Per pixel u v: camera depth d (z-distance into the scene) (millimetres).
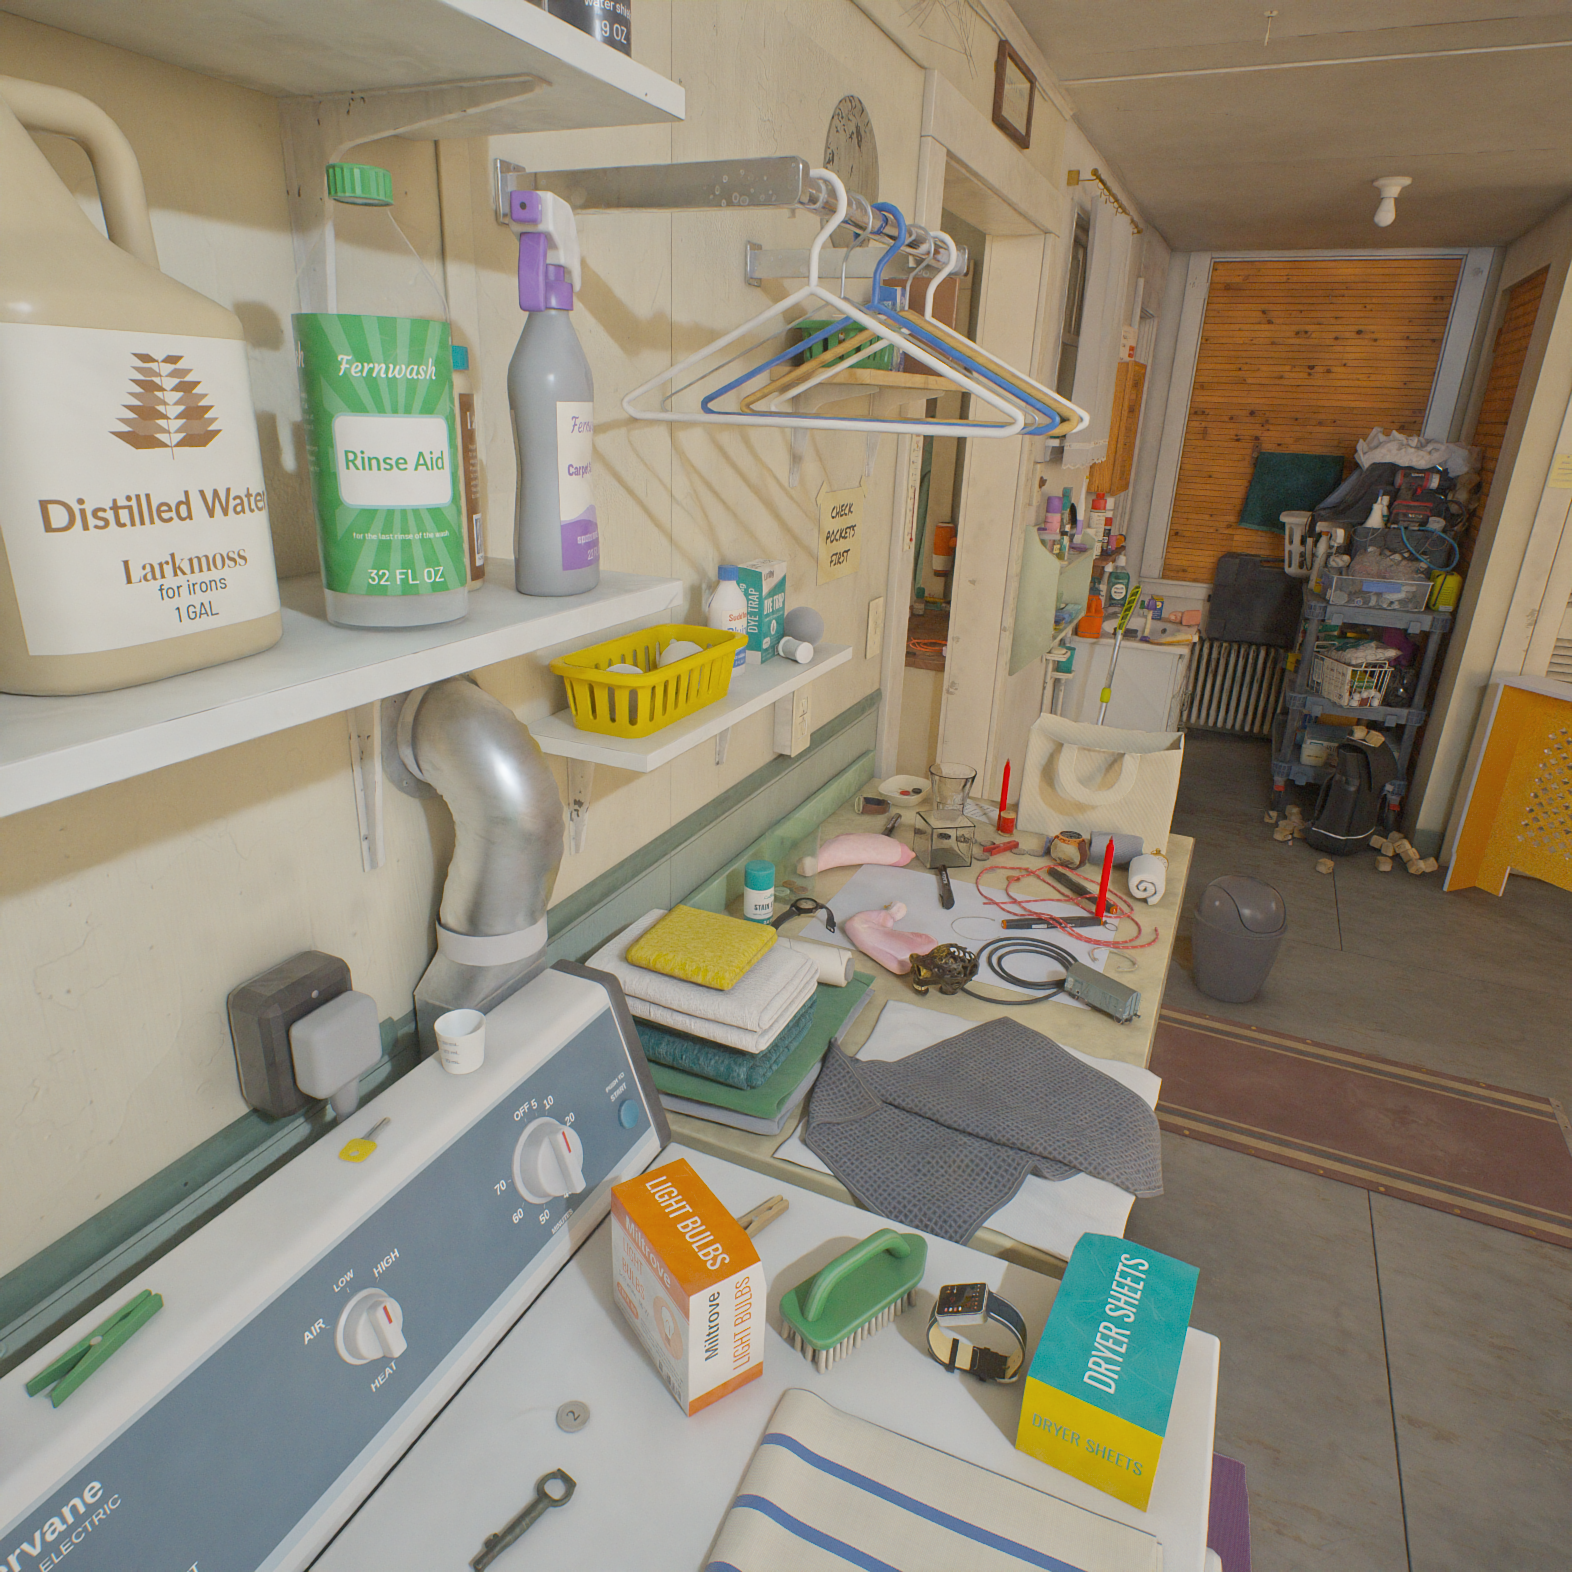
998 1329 867
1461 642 3931
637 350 1145
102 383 450
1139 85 2510
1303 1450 1754
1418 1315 2028
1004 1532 706
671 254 1173
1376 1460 1742
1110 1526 712
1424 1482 1709
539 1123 904
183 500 496
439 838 990
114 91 612
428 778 920
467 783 893
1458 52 2183
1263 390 5130
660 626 1229
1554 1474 1731
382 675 558
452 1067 875
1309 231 4393
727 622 1257
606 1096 993
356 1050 817
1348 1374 1896
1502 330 4512
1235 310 5078
